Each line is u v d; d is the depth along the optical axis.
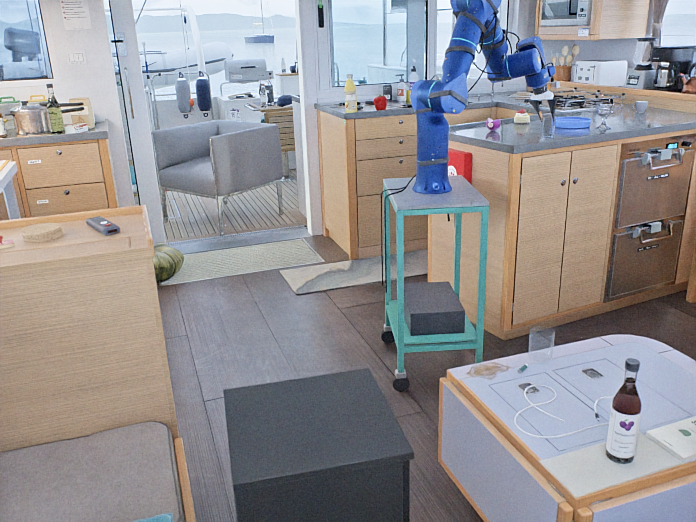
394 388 2.634
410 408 2.527
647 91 3.713
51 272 1.546
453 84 2.338
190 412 2.554
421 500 2.038
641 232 3.092
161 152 4.904
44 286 1.551
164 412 1.762
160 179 4.965
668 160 3.065
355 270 3.953
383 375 2.772
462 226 3.069
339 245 4.420
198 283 3.857
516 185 2.722
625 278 3.188
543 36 4.527
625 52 4.379
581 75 4.389
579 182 2.873
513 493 1.683
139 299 1.638
